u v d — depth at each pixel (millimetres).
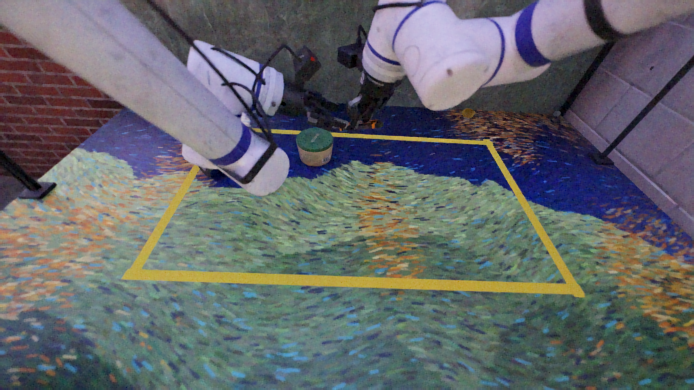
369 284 611
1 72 1324
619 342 549
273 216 734
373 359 507
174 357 495
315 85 1137
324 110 603
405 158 939
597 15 288
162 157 884
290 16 955
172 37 1011
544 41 347
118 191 772
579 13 302
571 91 1138
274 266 631
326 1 921
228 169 466
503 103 1182
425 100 392
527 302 598
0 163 670
